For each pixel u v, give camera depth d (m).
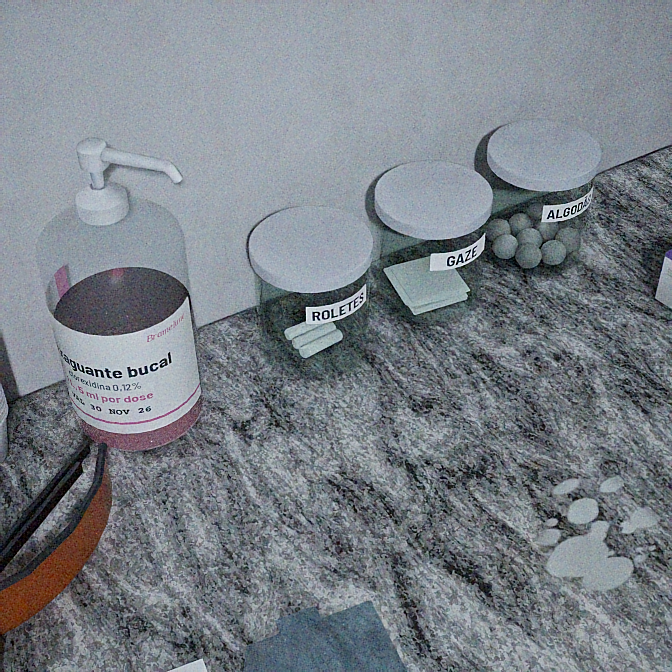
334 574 0.733
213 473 0.799
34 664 0.686
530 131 0.939
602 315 0.922
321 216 0.852
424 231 0.843
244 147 0.850
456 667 0.681
